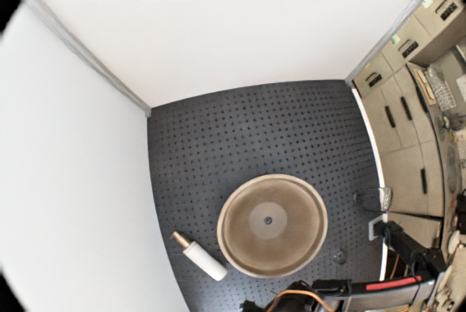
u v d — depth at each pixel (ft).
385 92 3.256
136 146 1.487
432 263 0.333
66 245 0.417
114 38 0.713
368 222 1.564
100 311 0.370
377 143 4.099
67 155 0.598
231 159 1.711
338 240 1.538
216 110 1.809
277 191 1.491
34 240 0.220
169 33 0.883
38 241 0.243
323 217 1.211
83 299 0.321
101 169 0.914
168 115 1.802
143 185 1.487
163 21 0.761
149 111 1.776
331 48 1.275
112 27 0.619
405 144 2.928
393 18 0.678
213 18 0.855
